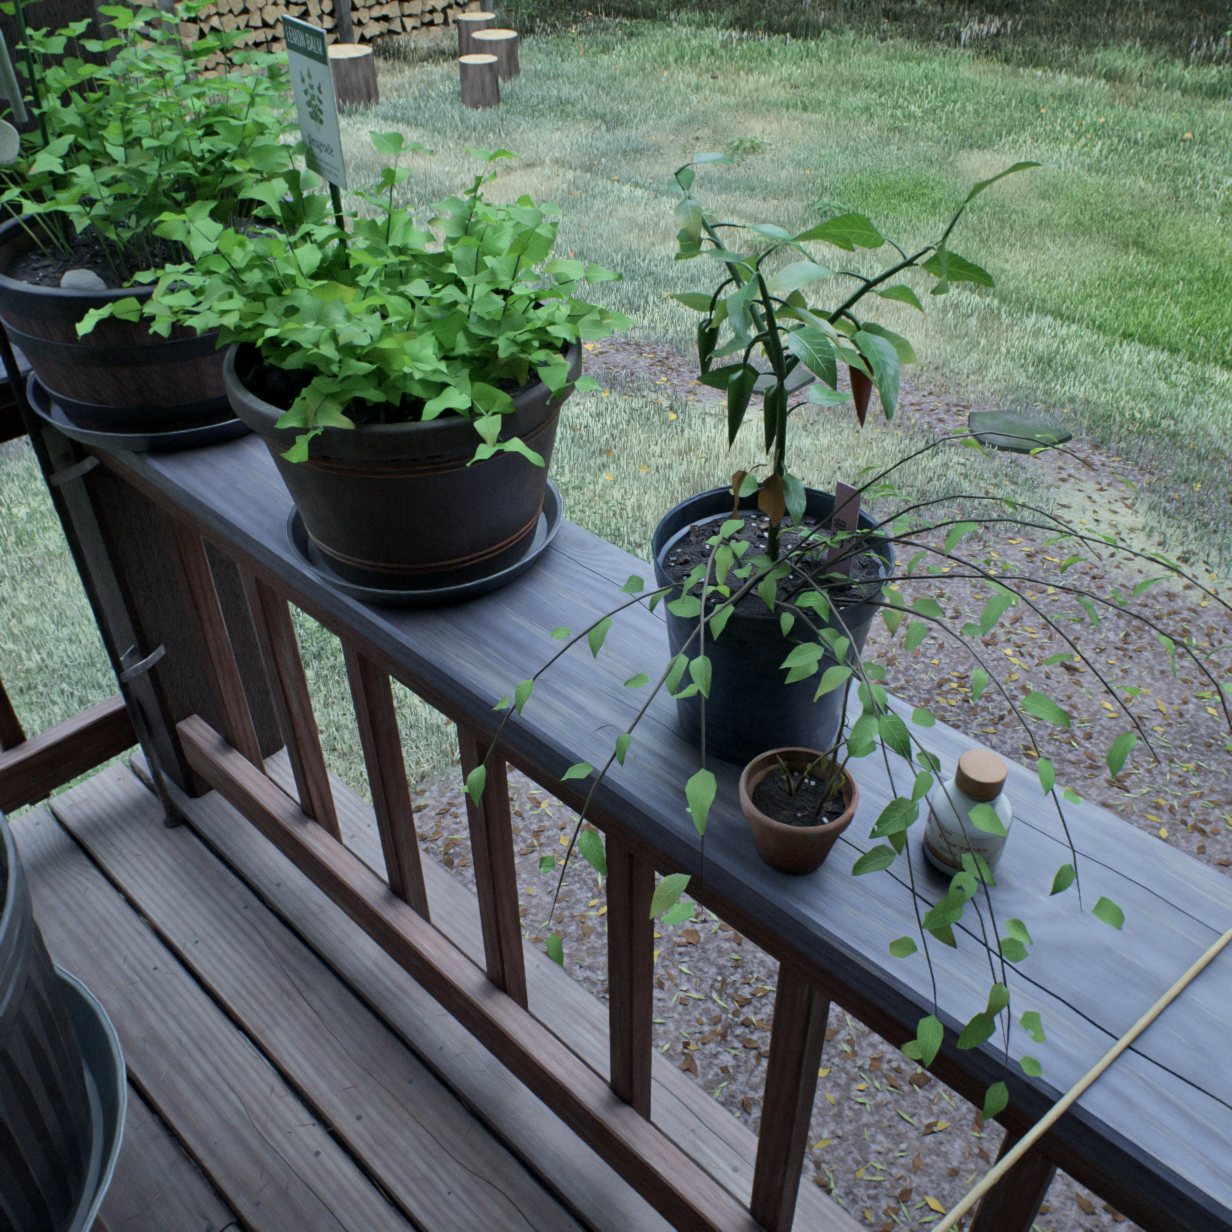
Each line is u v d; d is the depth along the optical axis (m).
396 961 1.597
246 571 1.440
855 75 9.107
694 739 0.911
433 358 0.901
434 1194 1.436
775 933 0.889
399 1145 1.486
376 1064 1.575
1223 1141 0.660
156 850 1.877
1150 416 4.884
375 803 1.490
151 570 1.710
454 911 1.778
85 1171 0.782
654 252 6.320
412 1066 1.573
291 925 1.765
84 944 1.735
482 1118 1.519
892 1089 2.506
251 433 1.324
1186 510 4.296
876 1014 0.842
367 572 1.054
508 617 1.049
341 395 0.897
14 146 1.128
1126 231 6.478
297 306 0.896
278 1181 1.450
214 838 1.897
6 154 1.126
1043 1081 0.690
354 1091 1.545
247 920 1.766
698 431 4.744
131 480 1.469
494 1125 1.507
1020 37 9.828
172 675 1.819
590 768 0.642
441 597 1.052
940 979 0.745
